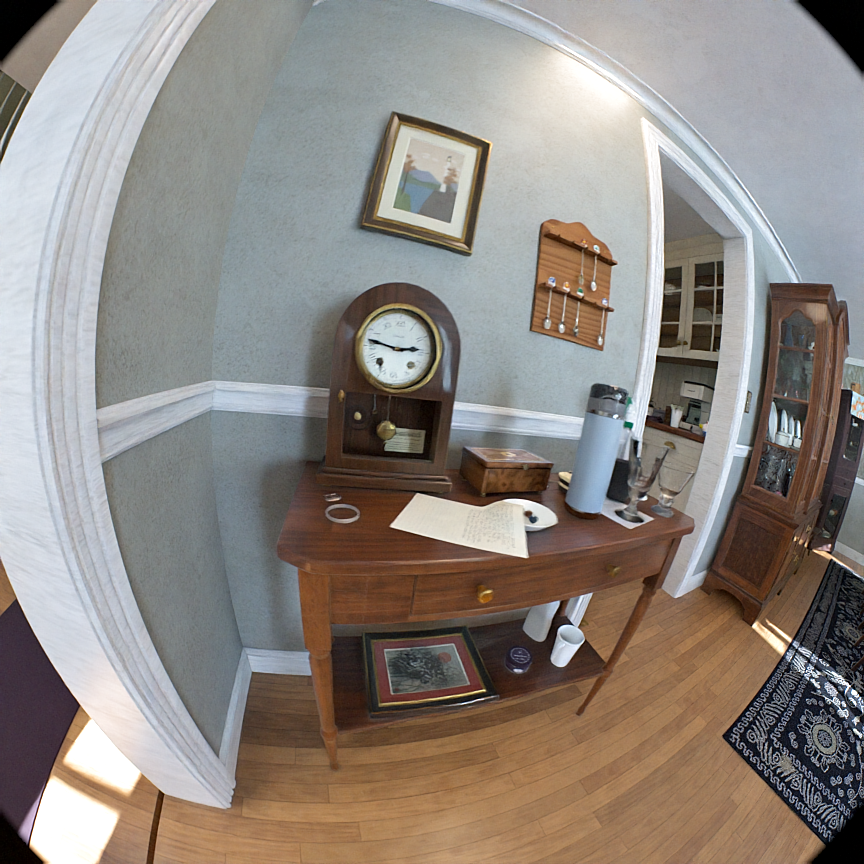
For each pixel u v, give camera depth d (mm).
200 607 544
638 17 298
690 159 754
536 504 571
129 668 248
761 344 1151
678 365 2100
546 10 413
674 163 770
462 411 772
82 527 217
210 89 258
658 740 607
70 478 199
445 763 630
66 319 171
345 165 573
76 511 206
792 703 460
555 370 827
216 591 649
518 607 512
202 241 449
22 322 124
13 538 151
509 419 813
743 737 462
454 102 575
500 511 519
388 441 680
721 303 1611
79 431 216
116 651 230
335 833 384
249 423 667
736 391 1147
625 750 607
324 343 670
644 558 589
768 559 1045
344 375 536
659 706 744
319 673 443
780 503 1040
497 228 695
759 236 996
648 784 462
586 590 554
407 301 526
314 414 692
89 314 202
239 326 611
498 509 527
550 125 642
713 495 1259
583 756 620
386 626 897
